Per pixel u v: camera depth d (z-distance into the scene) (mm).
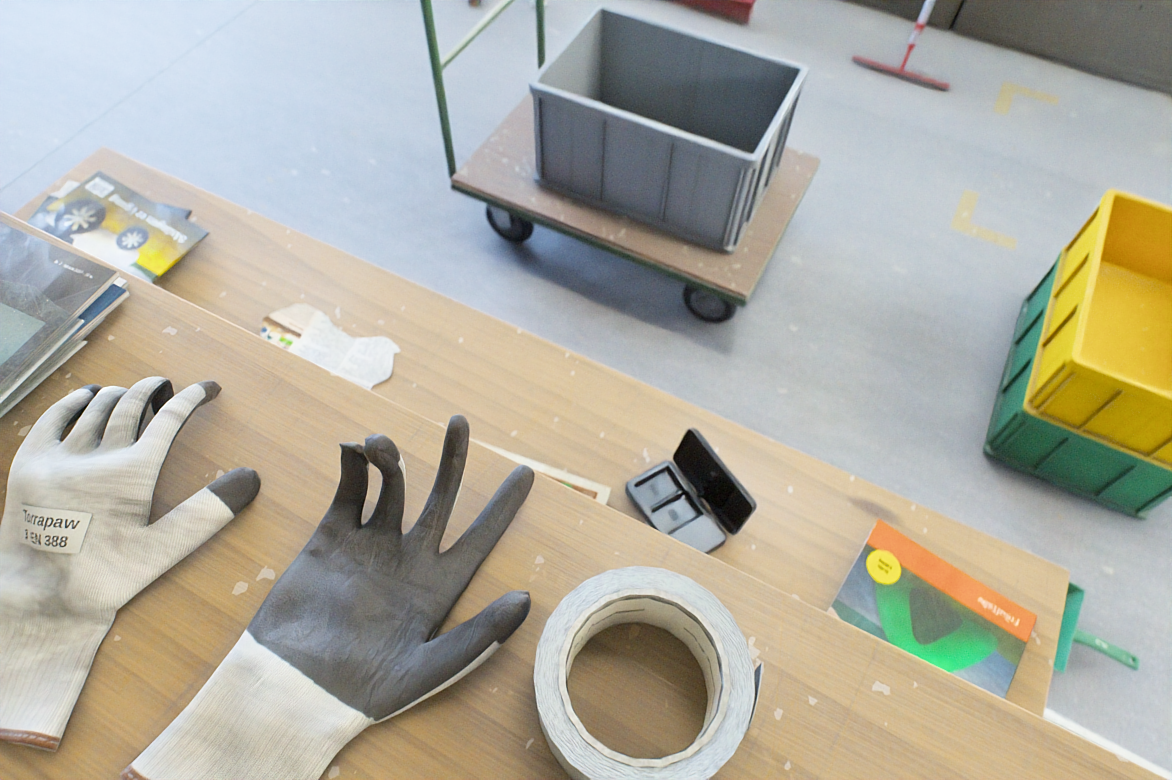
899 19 3052
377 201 2450
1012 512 1913
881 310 2252
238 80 2762
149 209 1193
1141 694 1685
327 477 474
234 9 2997
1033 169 2594
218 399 502
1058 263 2075
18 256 530
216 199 1255
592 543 454
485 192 2150
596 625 407
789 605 436
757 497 988
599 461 1011
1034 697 863
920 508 984
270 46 2874
